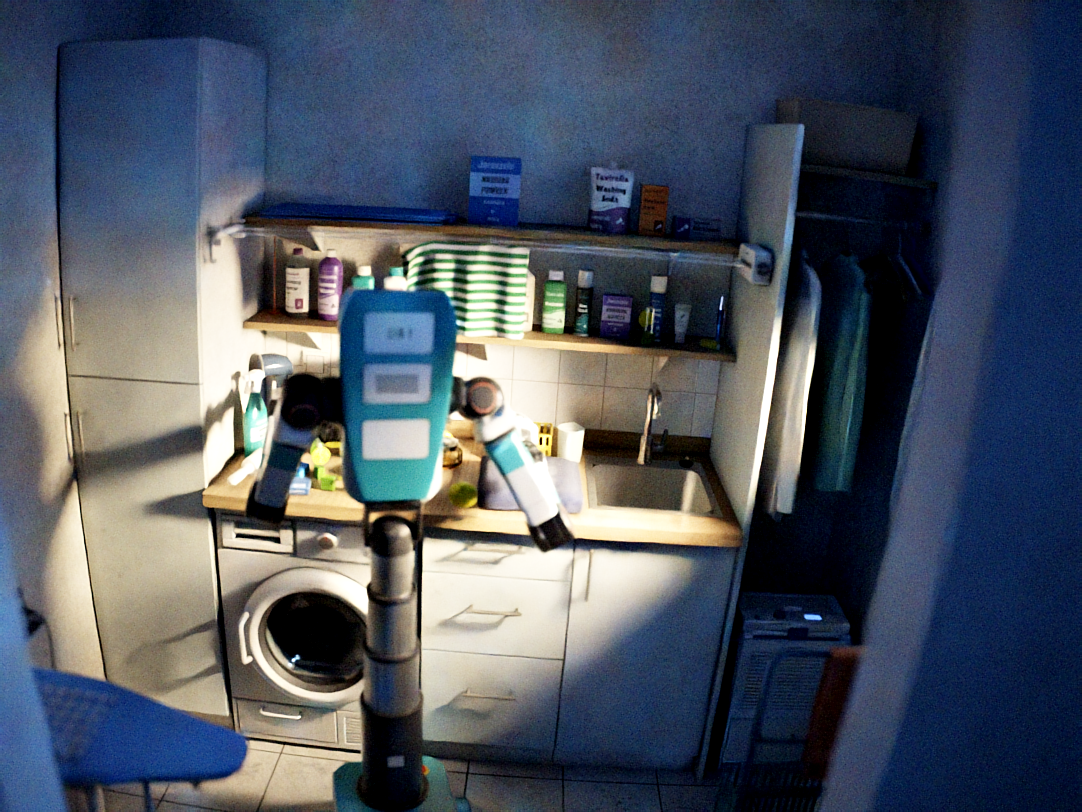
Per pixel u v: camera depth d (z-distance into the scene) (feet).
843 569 9.435
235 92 7.732
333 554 8.147
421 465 6.406
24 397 6.954
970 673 2.554
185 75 6.835
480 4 8.373
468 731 8.675
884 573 2.865
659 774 8.907
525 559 8.065
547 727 8.633
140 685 8.671
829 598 9.000
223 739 4.679
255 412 8.526
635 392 9.531
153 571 8.239
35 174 6.759
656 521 7.957
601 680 8.444
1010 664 2.544
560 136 8.757
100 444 7.852
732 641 8.670
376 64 8.576
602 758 8.926
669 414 9.594
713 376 9.453
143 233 7.246
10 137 6.290
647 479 9.254
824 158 7.717
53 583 7.576
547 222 9.024
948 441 2.465
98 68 6.814
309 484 8.060
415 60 8.557
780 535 10.008
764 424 7.549
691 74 8.526
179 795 7.954
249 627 8.265
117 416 7.762
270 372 8.918
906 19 8.184
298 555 8.163
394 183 8.940
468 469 8.860
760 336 7.729
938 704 2.591
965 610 2.486
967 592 2.467
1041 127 2.059
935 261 7.552
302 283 8.801
